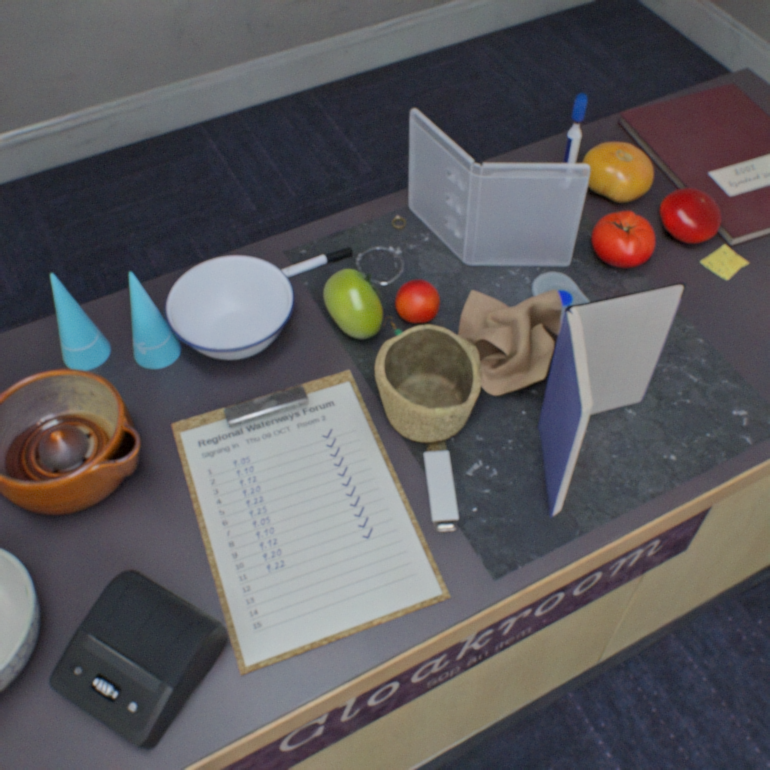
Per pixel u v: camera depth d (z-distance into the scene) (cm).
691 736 169.3
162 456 102.1
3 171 264.3
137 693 80.7
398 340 102.0
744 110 139.0
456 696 127.0
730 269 120.1
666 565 131.4
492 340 102.6
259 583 92.1
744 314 115.5
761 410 106.1
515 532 96.1
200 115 283.4
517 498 98.7
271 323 113.5
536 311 108.7
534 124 284.5
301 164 272.3
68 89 257.9
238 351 105.1
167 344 108.7
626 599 134.6
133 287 101.6
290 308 107.7
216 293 114.9
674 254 122.2
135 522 96.9
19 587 88.8
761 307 116.2
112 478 94.6
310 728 103.6
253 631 88.9
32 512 97.7
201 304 114.0
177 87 273.3
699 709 172.4
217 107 284.3
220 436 103.2
